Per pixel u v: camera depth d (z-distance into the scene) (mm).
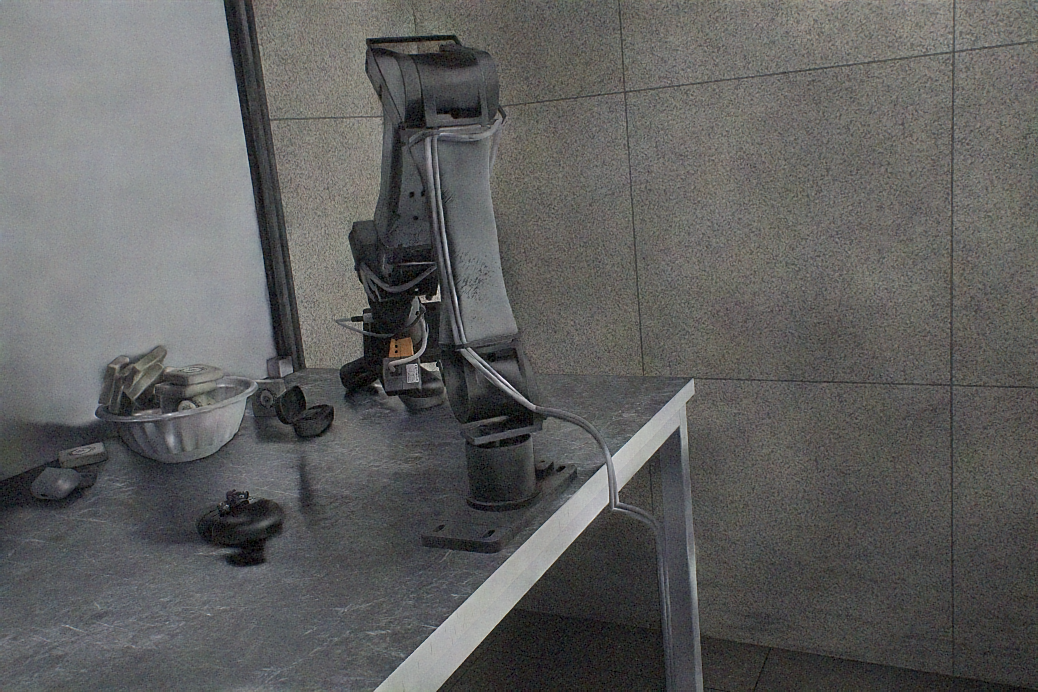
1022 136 1651
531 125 2037
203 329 1370
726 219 1901
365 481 972
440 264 799
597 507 965
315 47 1792
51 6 1150
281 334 1505
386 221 978
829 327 1862
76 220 1180
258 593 742
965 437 1801
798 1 1755
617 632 2189
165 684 625
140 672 643
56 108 1155
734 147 1863
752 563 2045
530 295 2130
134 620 719
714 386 1991
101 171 1213
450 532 796
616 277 2031
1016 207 1679
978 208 1704
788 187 1836
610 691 1963
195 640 679
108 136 1222
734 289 1926
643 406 1141
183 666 645
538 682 2019
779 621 2048
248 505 867
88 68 1196
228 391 1181
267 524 843
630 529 2155
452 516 830
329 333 1835
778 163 1834
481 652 2159
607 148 1975
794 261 1862
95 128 1205
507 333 835
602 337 2077
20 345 1114
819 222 1826
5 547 891
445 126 812
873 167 1763
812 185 1816
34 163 1129
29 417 1125
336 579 753
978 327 1748
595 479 932
